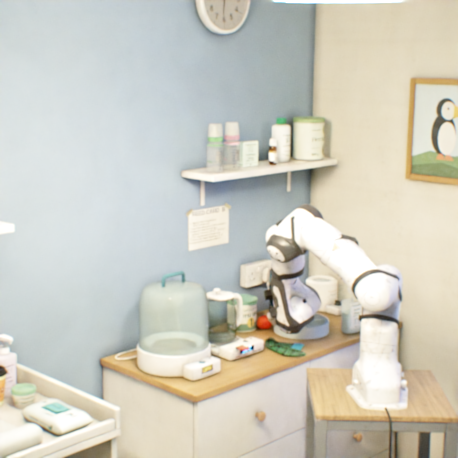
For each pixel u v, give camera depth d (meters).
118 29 3.050
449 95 3.348
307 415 3.073
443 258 3.476
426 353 3.591
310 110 3.810
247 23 3.474
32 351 2.993
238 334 3.461
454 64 3.335
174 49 3.235
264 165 3.501
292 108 3.728
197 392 2.889
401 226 3.589
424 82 3.407
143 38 3.130
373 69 3.581
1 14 2.740
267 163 3.559
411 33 3.442
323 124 3.657
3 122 2.795
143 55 3.140
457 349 3.490
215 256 3.535
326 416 2.693
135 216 3.218
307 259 3.942
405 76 3.484
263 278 3.690
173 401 2.959
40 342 3.010
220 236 3.536
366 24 3.577
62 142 2.956
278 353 3.254
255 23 3.504
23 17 2.793
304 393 3.261
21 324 2.947
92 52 2.989
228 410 2.985
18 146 2.843
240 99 3.507
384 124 3.580
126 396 3.134
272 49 3.592
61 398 2.735
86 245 3.084
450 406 2.768
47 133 2.911
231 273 3.614
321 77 3.765
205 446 2.932
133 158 3.174
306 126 3.626
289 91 3.700
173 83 3.254
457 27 3.308
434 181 3.434
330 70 3.728
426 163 3.454
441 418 2.688
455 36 3.318
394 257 3.632
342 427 2.700
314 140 3.638
